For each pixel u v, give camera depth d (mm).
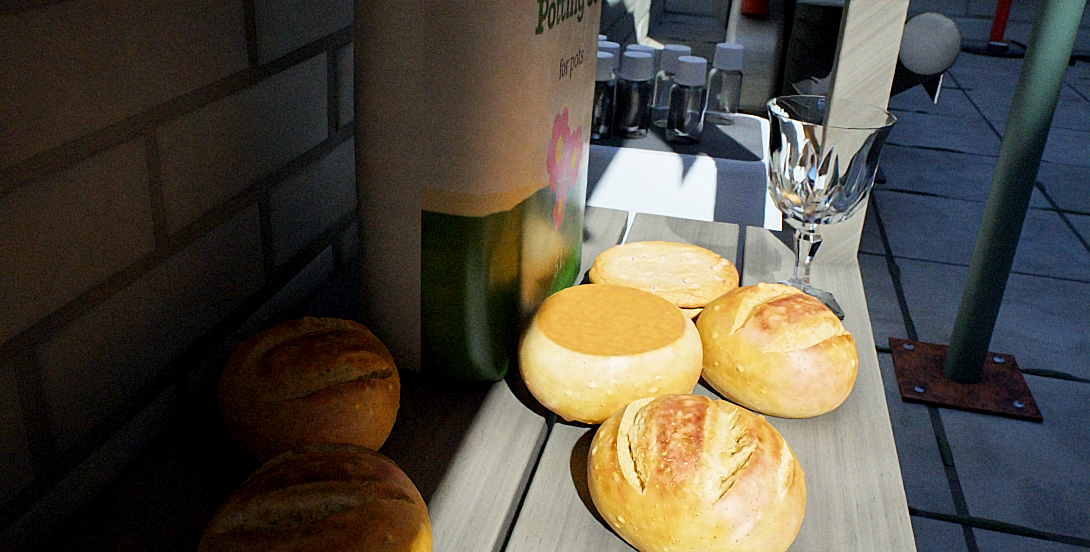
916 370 1060
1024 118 922
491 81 521
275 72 628
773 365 573
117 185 479
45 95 421
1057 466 916
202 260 567
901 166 1786
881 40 741
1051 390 1049
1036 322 1203
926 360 1082
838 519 505
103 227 472
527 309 614
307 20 659
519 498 529
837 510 512
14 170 411
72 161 447
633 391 536
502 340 594
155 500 489
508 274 578
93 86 452
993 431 966
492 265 569
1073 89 2515
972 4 3053
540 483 520
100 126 461
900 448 929
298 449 451
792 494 455
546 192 609
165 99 510
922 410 996
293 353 513
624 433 484
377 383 518
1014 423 983
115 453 509
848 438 577
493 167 544
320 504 405
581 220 728
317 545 385
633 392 537
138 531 467
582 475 528
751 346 581
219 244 583
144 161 499
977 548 801
